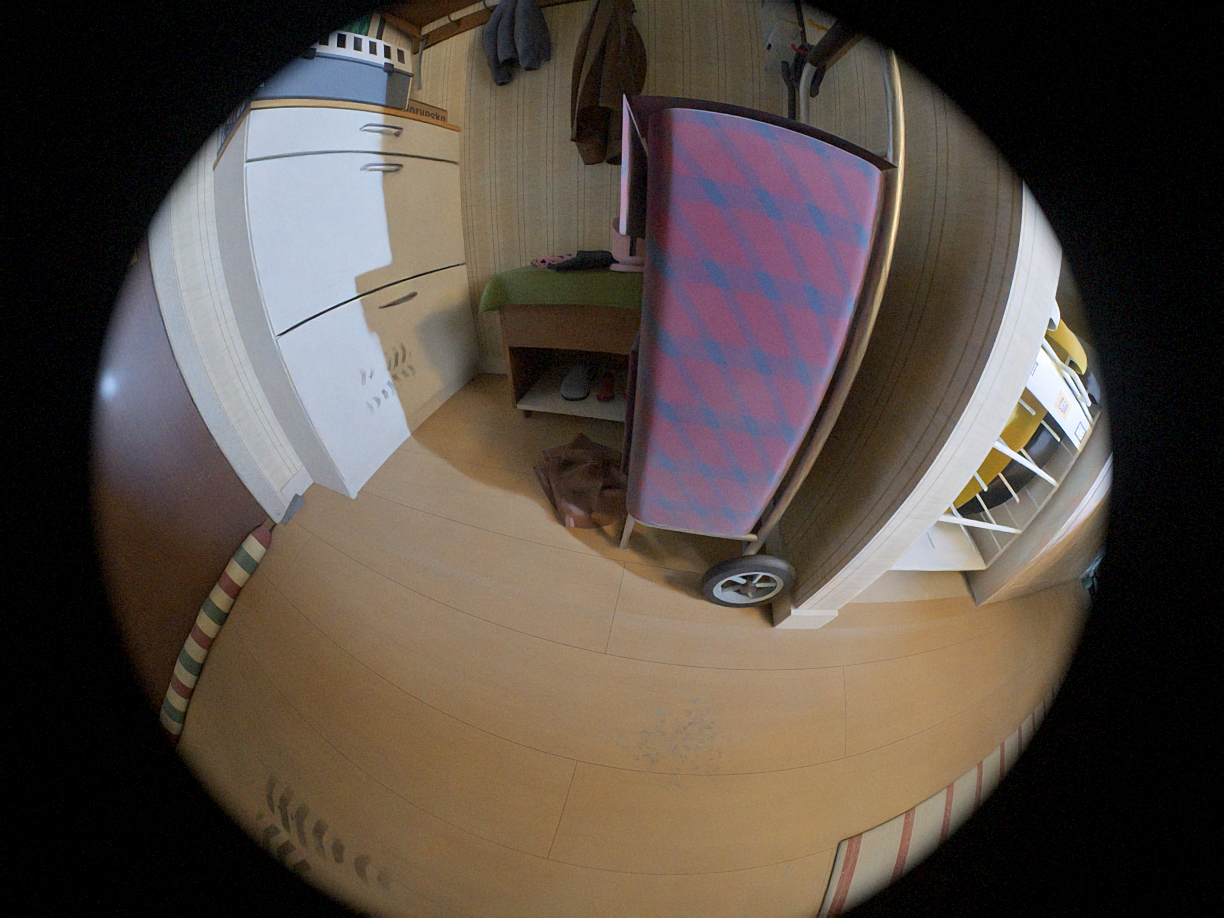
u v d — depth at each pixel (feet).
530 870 0.477
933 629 1.180
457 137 1.735
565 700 1.251
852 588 1.153
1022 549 0.733
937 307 0.513
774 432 0.940
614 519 2.149
